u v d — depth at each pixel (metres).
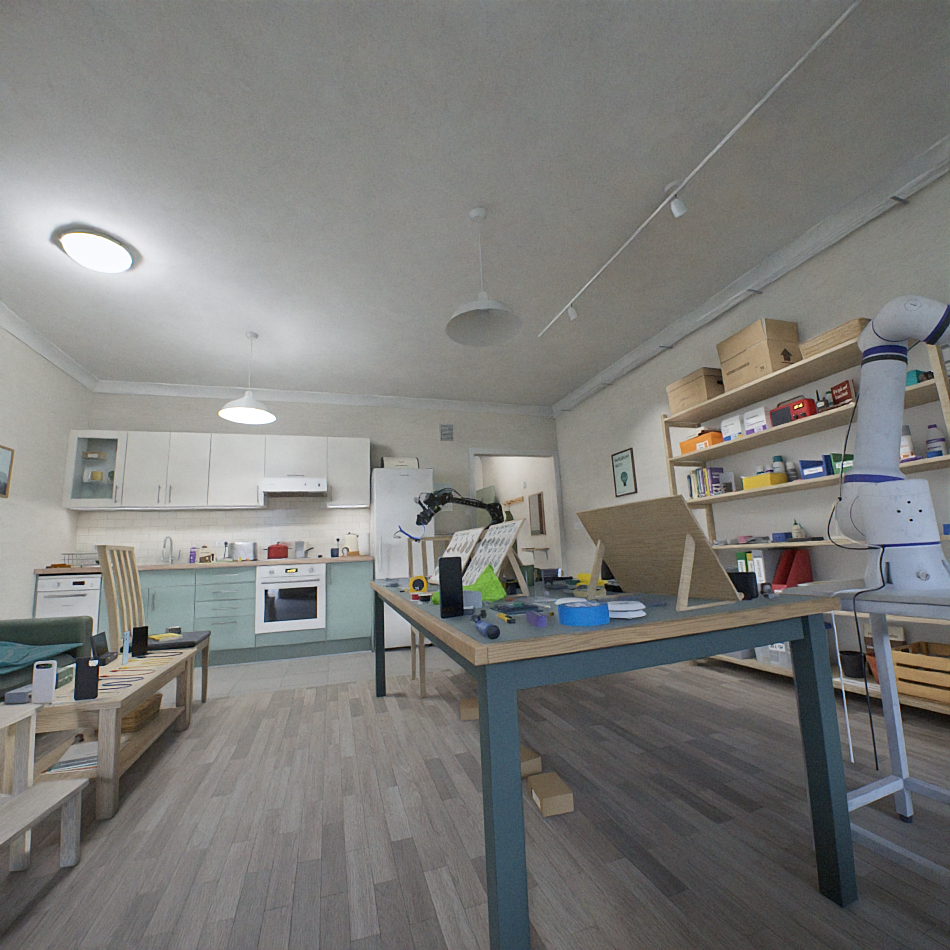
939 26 1.483
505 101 1.780
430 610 1.325
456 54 1.588
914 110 1.825
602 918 1.019
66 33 1.398
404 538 4.352
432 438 5.325
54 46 1.432
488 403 5.544
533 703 2.569
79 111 1.673
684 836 1.303
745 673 2.869
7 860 1.249
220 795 1.658
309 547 4.659
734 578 1.193
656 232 2.610
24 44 1.411
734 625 0.977
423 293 3.138
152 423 4.394
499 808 0.775
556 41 1.557
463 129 1.898
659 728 2.109
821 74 1.681
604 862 1.216
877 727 1.912
